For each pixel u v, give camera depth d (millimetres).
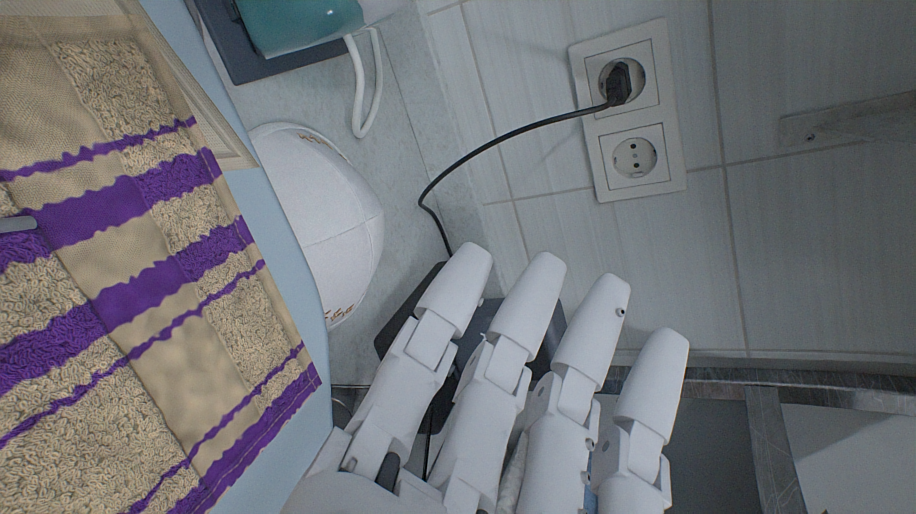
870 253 477
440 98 540
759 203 488
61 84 188
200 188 226
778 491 448
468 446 111
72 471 180
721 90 458
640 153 504
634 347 606
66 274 182
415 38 522
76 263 185
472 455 109
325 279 368
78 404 182
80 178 188
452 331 129
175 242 215
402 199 538
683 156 486
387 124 528
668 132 480
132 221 201
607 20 466
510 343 135
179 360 212
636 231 542
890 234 466
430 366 124
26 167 176
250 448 237
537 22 487
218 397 225
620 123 492
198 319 220
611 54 468
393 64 543
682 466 669
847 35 418
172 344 210
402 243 530
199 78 238
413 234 550
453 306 130
